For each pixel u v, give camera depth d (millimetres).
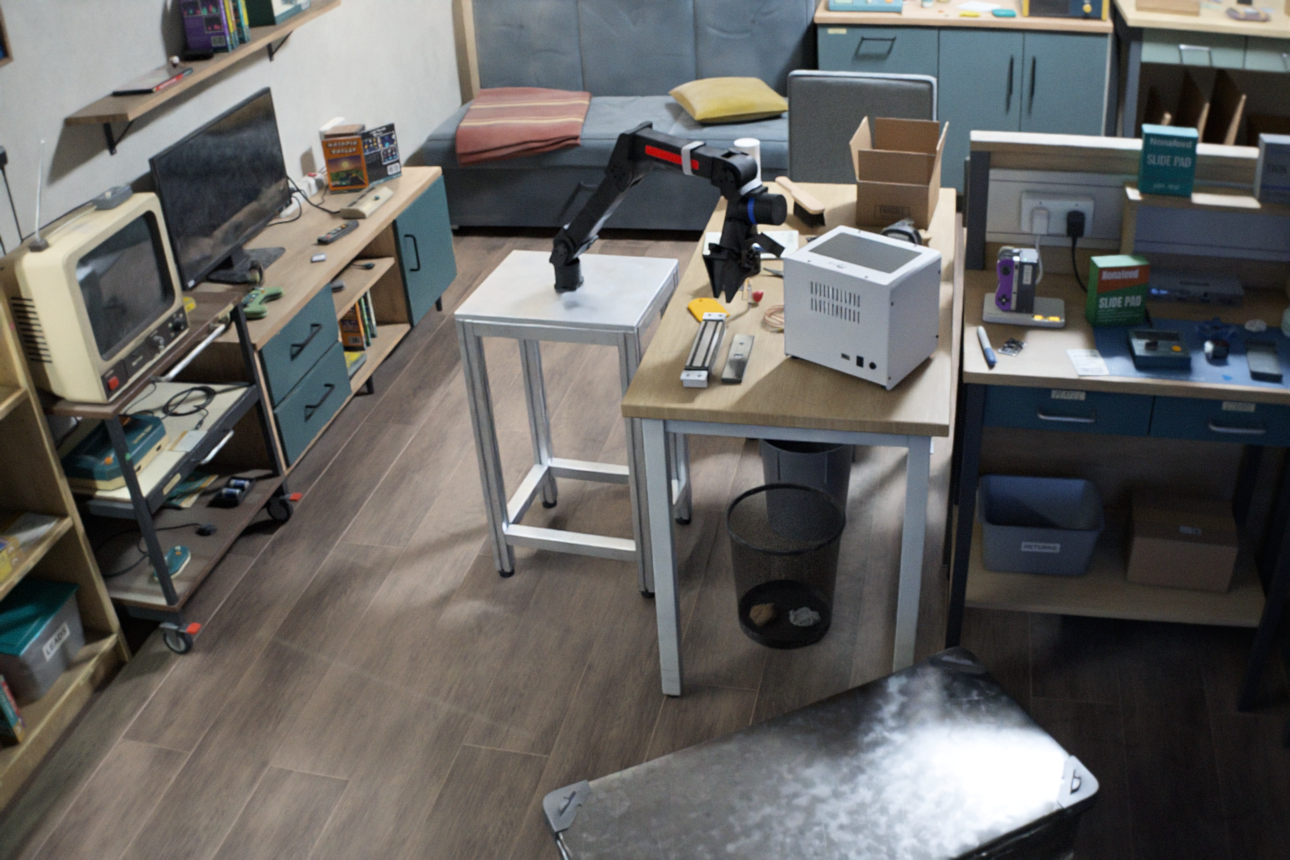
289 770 2500
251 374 3044
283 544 3207
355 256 3908
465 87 5449
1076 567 2474
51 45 2807
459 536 3178
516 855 2272
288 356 3232
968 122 4549
